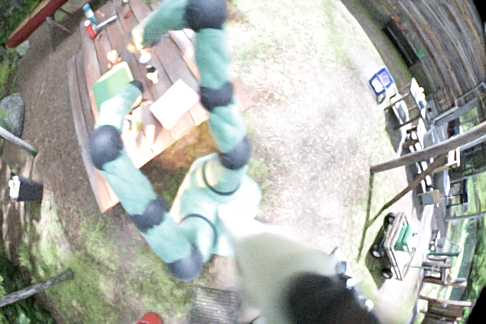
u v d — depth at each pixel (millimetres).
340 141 1970
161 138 968
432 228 1983
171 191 1627
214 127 464
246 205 696
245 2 2323
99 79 974
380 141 2093
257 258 100
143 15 1163
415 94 1561
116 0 1199
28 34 1074
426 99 2690
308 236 1680
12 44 823
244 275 106
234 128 473
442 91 1961
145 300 1341
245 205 694
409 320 1403
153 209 388
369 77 2365
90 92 969
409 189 1359
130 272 1390
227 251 658
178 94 972
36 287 575
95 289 1254
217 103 417
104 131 314
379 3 2736
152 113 992
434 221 2029
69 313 1039
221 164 551
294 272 74
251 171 1757
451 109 1842
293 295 59
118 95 430
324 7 2668
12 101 1217
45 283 730
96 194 1129
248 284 93
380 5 2755
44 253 1173
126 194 348
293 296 58
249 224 188
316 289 54
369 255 1703
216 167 579
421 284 1650
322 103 2051
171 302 1379
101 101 965
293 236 1666
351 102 2142
